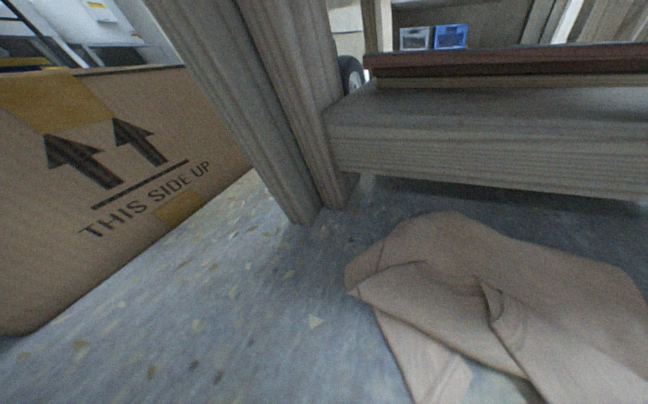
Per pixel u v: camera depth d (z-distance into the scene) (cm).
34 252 16.5
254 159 18.5
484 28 195.9
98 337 16.3
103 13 170.5
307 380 13.6
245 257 22.1
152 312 17.7
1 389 13.9
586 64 23.7
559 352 12.6
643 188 16.8
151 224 23.8
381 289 16.8
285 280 19.6
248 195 31.5
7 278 15.4
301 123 18.9
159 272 21.0
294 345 15.3
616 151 15.3
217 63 12.7
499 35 196.8
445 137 18.0
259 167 19.2
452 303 16.0
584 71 24.2
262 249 22.9
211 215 28.1
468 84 26.4
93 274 19.6
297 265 21.0
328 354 14.7
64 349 15.7
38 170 16.5
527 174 18.5
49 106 16.8
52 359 15.2
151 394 13.4
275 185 20.6
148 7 11.3
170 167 25.6
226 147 33.2
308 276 19.9
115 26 179.5
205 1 11.8
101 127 19.8
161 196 24.7
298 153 21.9
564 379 11.8
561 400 11.4
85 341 15.9
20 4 135.9
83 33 166.2
